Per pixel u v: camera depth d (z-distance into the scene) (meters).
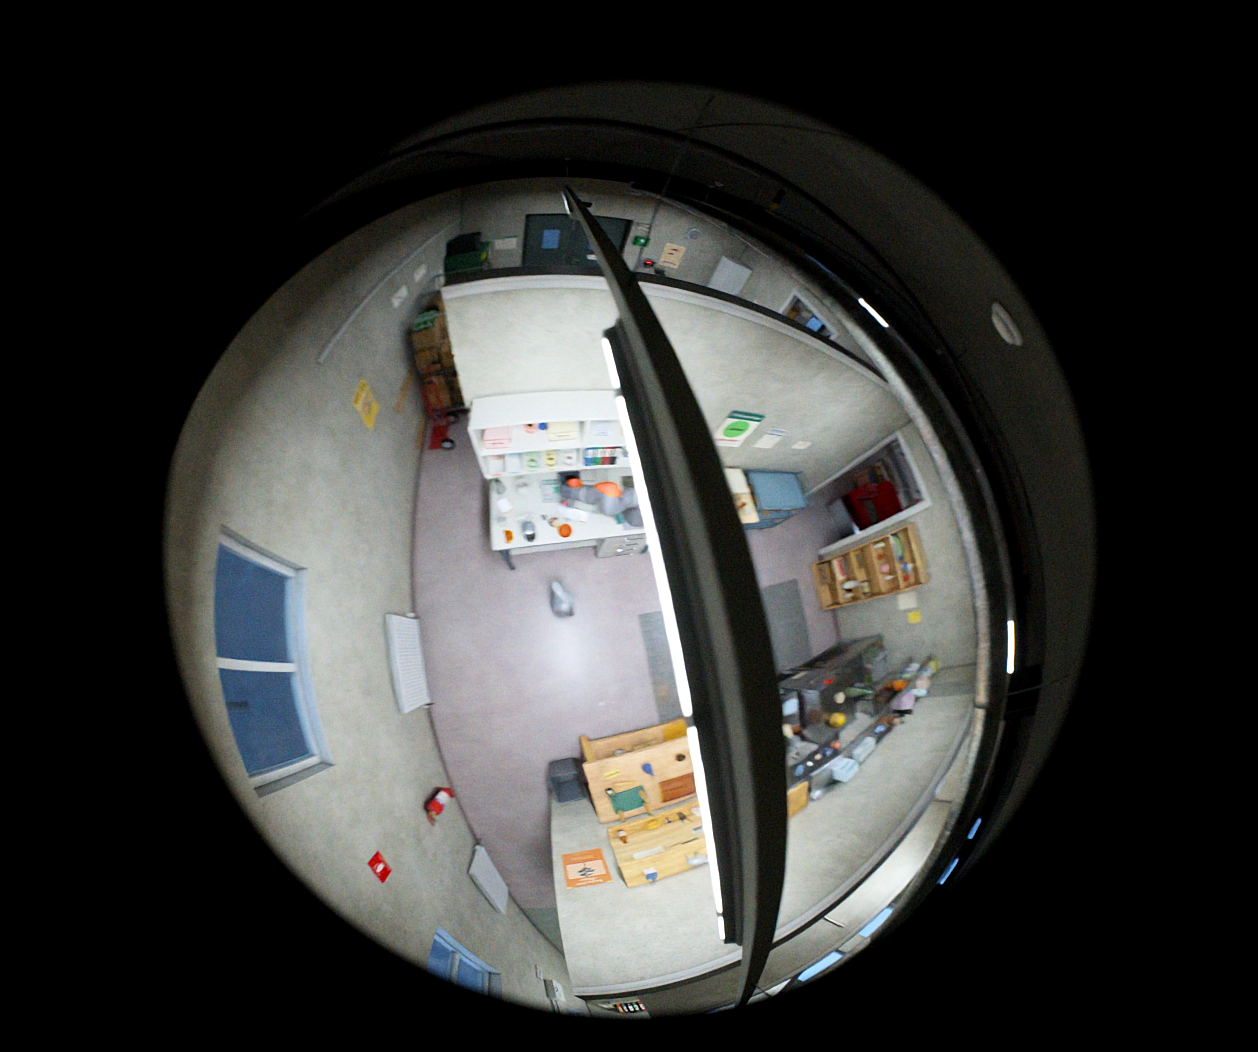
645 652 3.122
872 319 0.663
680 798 1.912
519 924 1.095
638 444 0.452
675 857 1.029
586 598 3.147
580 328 1.206
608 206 2.629
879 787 1.020
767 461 3.049
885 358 0.673
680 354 1.490
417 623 2.462
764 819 0.241
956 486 0.535
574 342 1.289
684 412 0.388
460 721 2.397
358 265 0.681
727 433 2.398
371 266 0.851
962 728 0.853
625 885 0.916
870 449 2.956
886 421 2.294
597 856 1.246
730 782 0.299
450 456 3.213
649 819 1.564
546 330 1.169
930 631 2.222
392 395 2.091
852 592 3.563
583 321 1.167
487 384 1.402
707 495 0.352
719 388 1.827
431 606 2.681
